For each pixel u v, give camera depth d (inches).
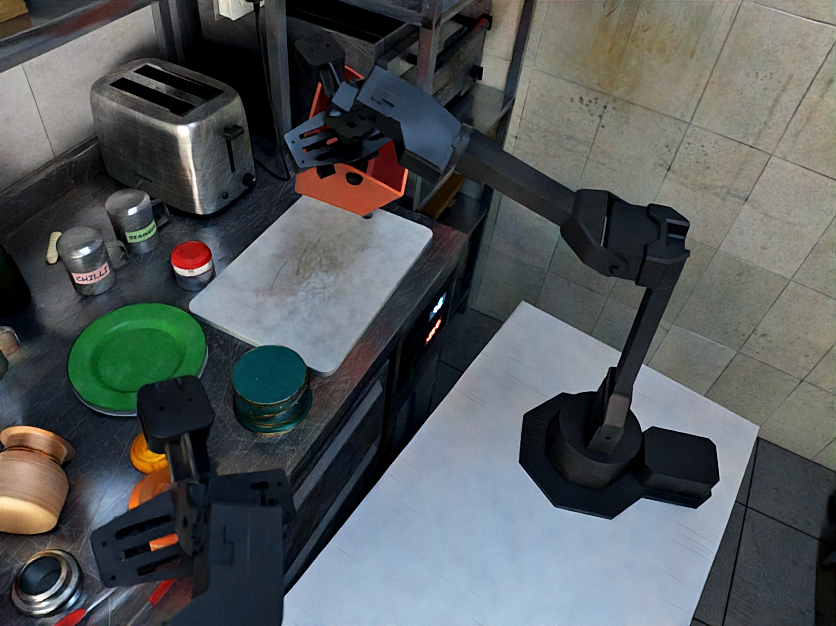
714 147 56.95
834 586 64.51
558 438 35.76
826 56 47.72
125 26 44.22
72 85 42.31
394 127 24.69
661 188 62.11
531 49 59.26
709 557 34.36
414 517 34.36
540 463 37.03
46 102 40.98
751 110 53.20
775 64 49.86
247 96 50.41
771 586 63.88
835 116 50.07
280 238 42.81
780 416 73.16
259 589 13.67
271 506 15.06
